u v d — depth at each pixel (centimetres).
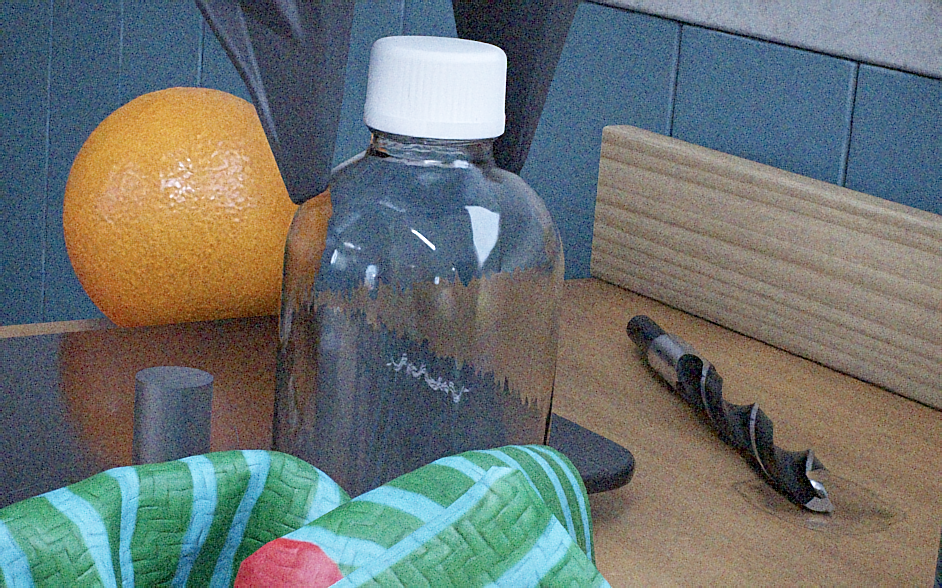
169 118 69.6
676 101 87.4
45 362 63.6
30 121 140.7
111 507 35.7
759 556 57.6
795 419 70.1
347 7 45.2
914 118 76.7
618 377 73.4
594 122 92.0
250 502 38.2
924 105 76.3
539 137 95.3
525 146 49.7
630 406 70.2
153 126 69.4
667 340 73.0
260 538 38.5
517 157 49.8
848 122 79.7
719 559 57.2
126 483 36.3
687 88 86.8
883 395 73.7
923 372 72.6
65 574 34.9
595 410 69.4
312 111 46.3
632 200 84.7
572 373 73.4
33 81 139.9
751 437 64.3
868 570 57.2
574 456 58.7
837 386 74.3
